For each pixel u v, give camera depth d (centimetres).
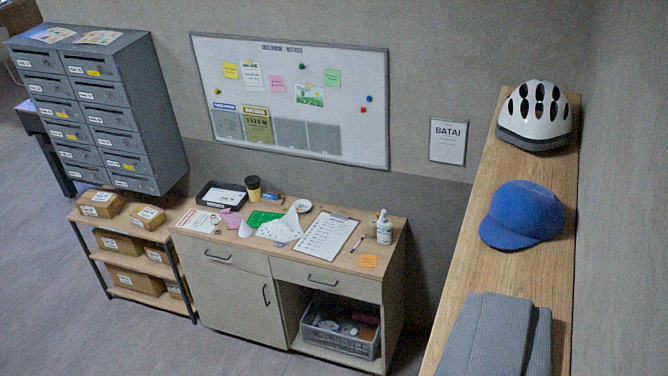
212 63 248.9
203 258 276.1
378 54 215.0
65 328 336.5
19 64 258.6
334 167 261.7
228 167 289.7
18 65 259.6
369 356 288.5
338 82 229.6
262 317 289.7
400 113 229.4
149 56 254.7
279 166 275.1
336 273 243.8
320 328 289.5
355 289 245.8
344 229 259.7
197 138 284.8
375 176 255.7
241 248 259.3
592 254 88.5
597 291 77.9
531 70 197.5
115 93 246.4
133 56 244.7
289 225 264.9
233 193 287.5
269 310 282.9
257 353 312.0
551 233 112.7
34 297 359.8
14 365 316.6
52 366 314.2
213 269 278.8
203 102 267.5
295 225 264.6
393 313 275.1
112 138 267.0
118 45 239.7
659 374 43.5
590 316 80.0
